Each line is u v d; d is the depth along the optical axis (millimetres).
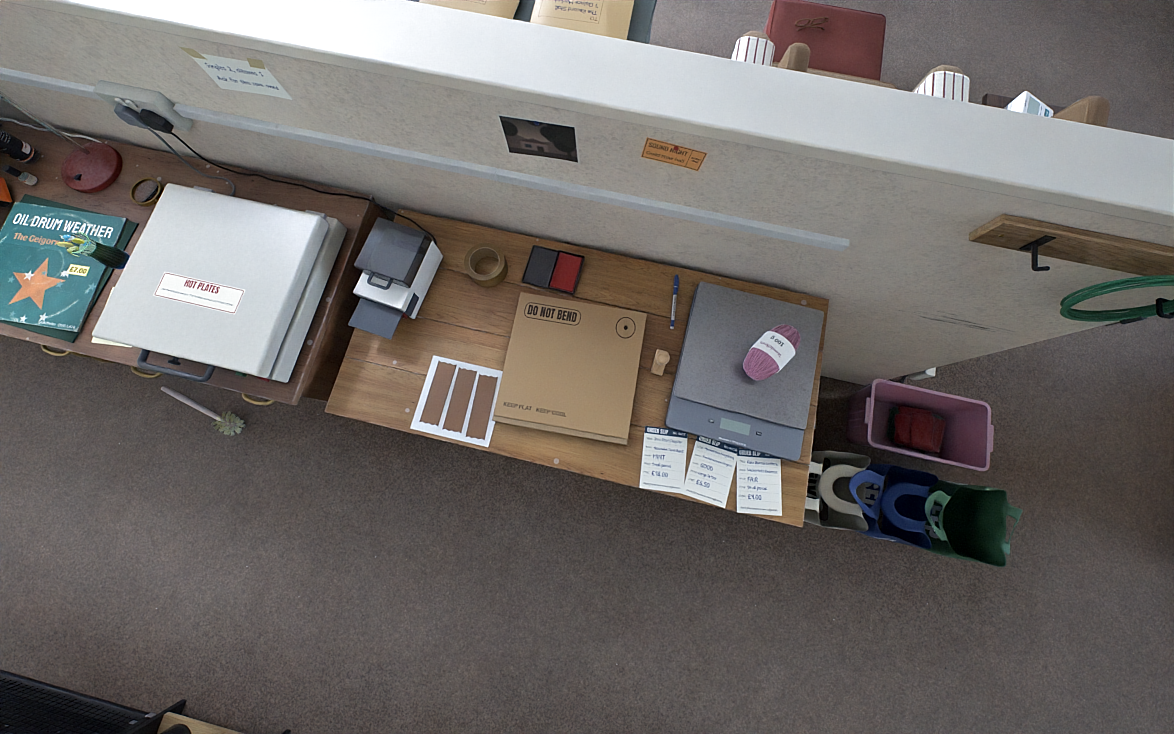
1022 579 1678
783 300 1137
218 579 1699
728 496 1030
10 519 1755
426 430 1068
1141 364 1861
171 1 750
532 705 1597
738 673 1615
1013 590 1670
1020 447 1788
